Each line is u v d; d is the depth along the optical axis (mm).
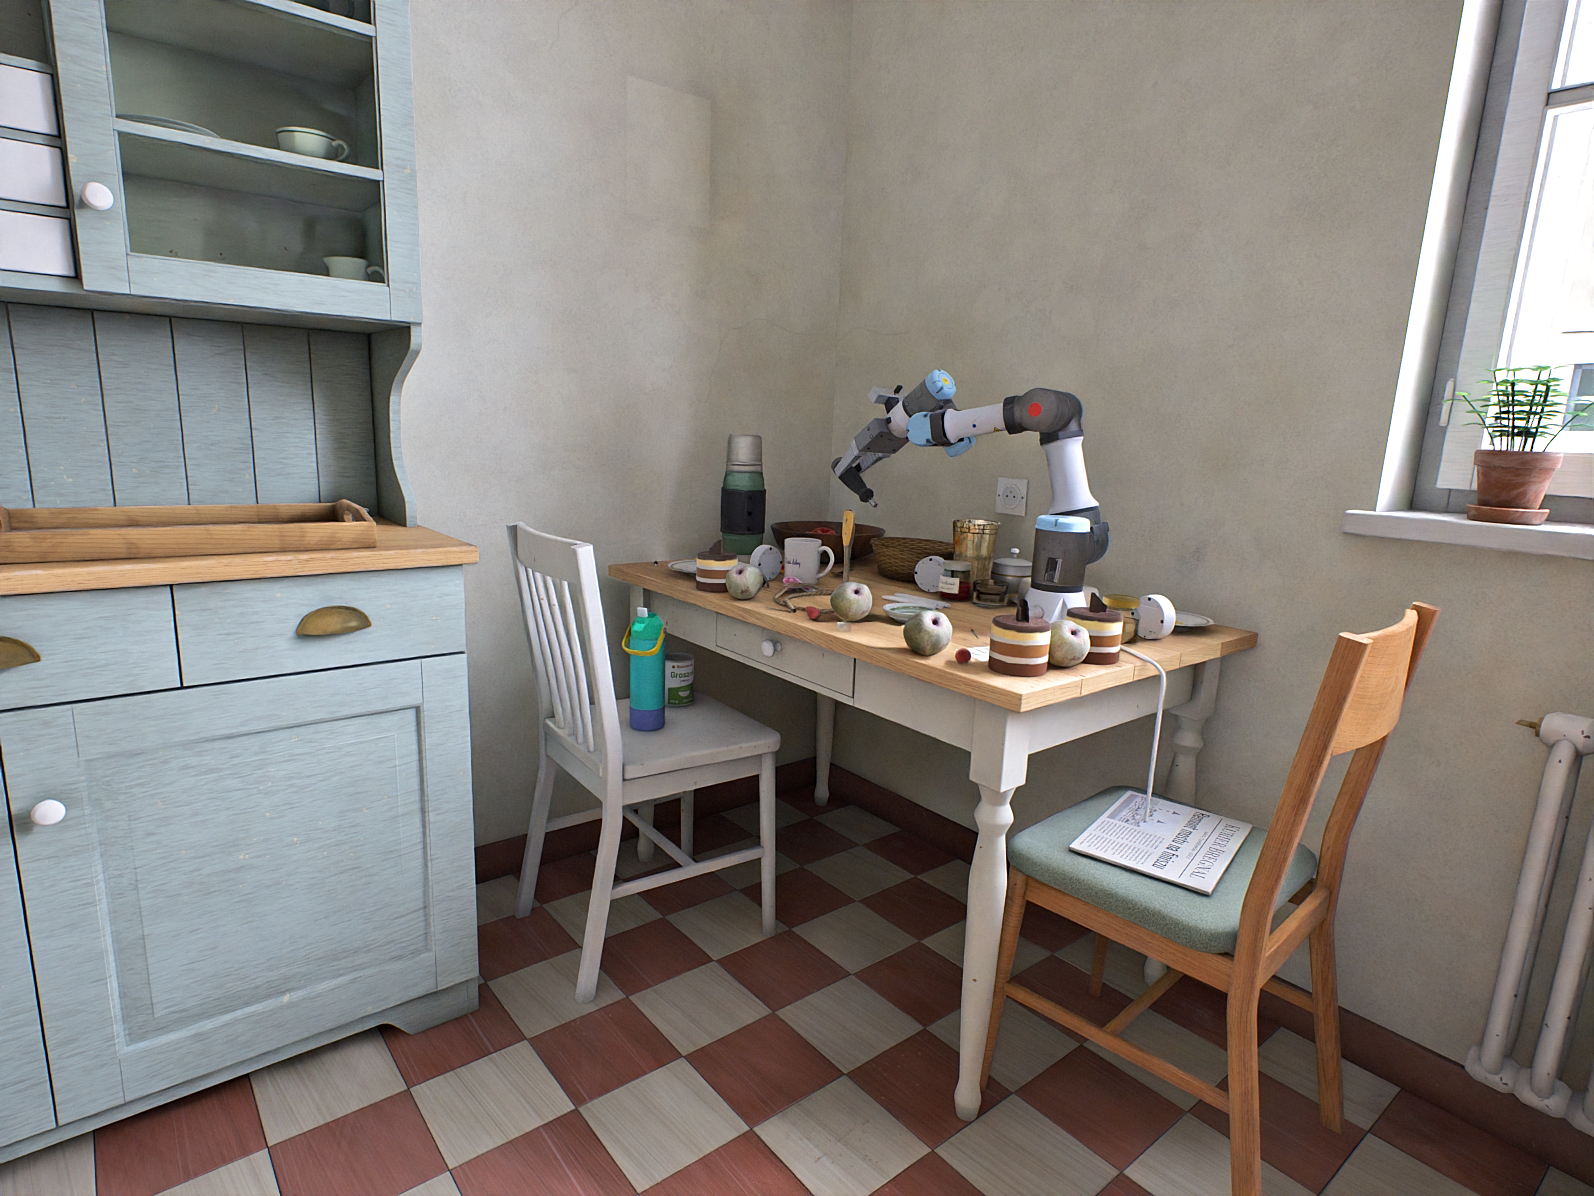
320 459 1691
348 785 1405
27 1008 1193
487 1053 1534
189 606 1226
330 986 1446
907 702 1440
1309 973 1651
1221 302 1655
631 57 1962
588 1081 1480
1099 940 1722
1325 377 1532
